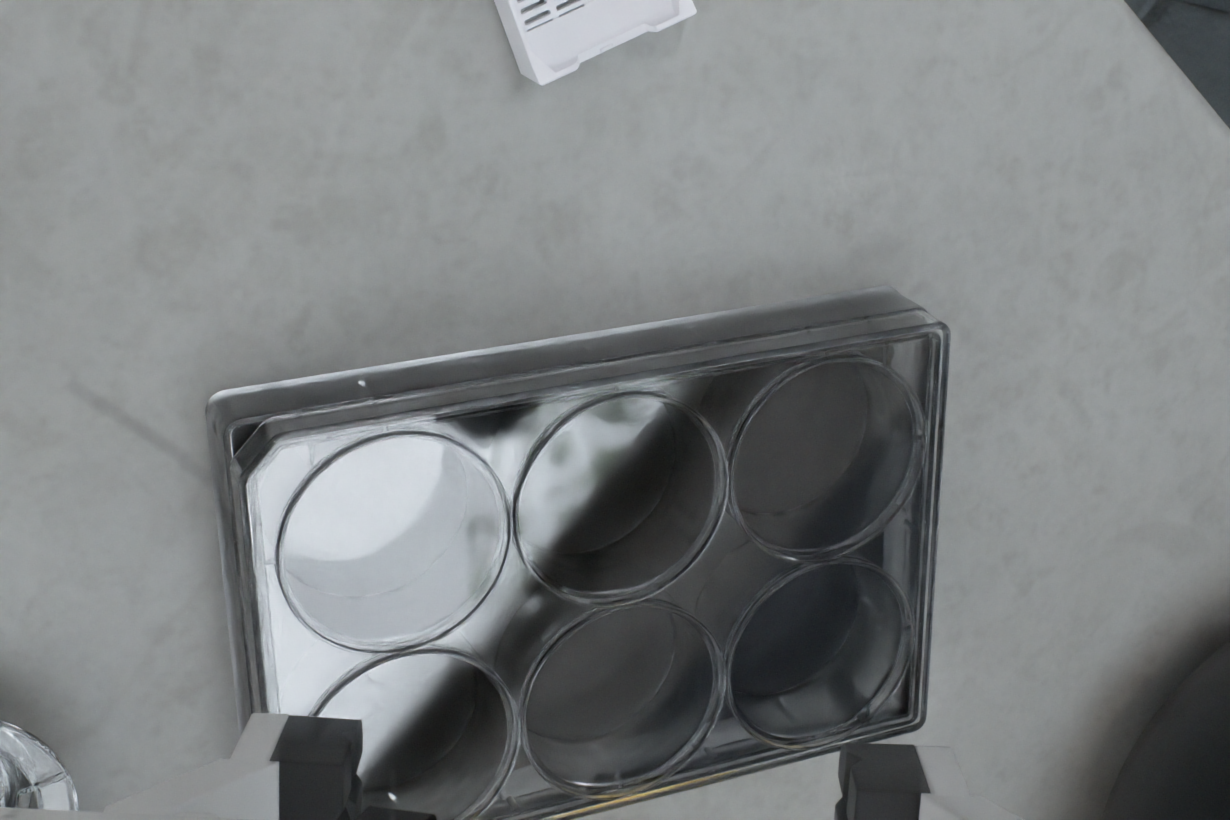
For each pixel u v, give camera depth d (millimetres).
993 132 334
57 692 301
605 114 303
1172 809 355
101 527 294
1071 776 403
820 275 330
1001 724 389
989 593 374
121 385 287
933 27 321
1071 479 372
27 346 279
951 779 236
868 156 325
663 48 302
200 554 302
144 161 276
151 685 308
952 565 367
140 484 294
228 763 230
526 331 311
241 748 235
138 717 309
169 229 281
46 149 270
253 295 290
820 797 376
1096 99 340
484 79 292
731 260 322
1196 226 361
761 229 322
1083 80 338
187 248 283
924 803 231
